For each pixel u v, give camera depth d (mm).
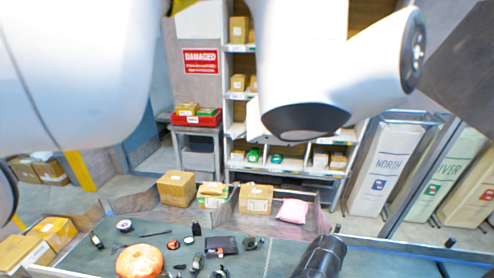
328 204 2709
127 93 177
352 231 2364
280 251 1002
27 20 136
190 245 1036
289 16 211
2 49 136
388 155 2045
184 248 1023
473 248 2170
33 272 816
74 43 147
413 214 2377
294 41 216
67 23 143
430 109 2035
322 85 227
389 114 2125
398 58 219
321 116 247
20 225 2172
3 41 135
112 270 939
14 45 137
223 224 1292
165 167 3443
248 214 1508
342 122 272
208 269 935
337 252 792
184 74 2266
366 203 2413
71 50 148
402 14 214
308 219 1462
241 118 2412
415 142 1936
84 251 1018
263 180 2871
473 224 2326
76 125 175
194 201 1624
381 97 245
